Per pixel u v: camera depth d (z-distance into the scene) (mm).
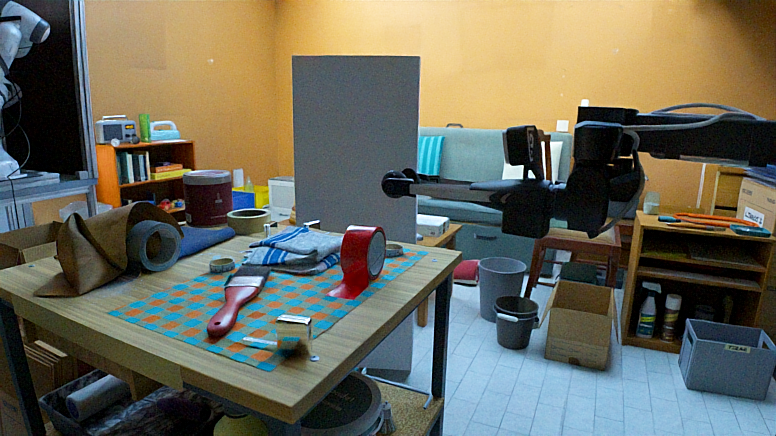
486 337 2078
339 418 619
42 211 2598
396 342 1681
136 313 575
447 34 3676
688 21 2949
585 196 500
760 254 1785
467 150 3610
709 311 1994
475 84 3668
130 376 575
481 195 551
